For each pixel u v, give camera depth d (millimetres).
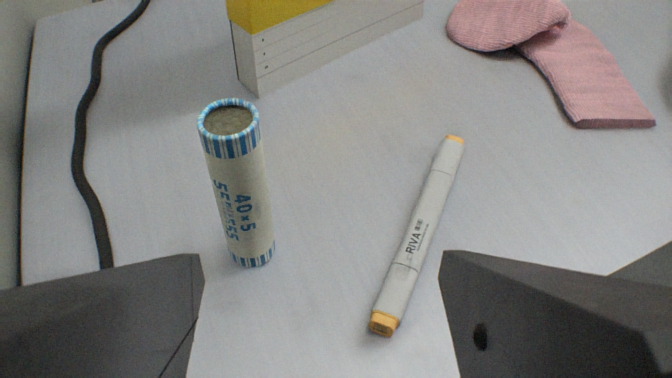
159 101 312
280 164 278
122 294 79
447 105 310
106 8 390
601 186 269
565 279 80
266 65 300
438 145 288
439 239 247
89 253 240
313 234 248
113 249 241
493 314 93
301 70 323
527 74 333
